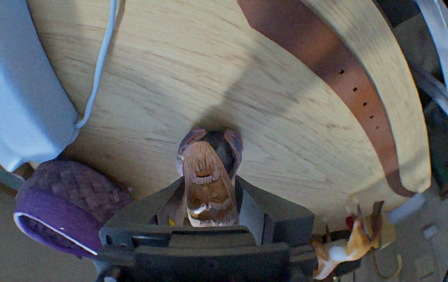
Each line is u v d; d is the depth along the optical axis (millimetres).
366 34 76
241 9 75
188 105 130
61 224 116
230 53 99
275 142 164
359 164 202
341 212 369
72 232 121
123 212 69
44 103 81
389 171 220
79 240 124
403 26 506
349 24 74
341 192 269
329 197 280
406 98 111
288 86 117
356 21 71
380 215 226
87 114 111
